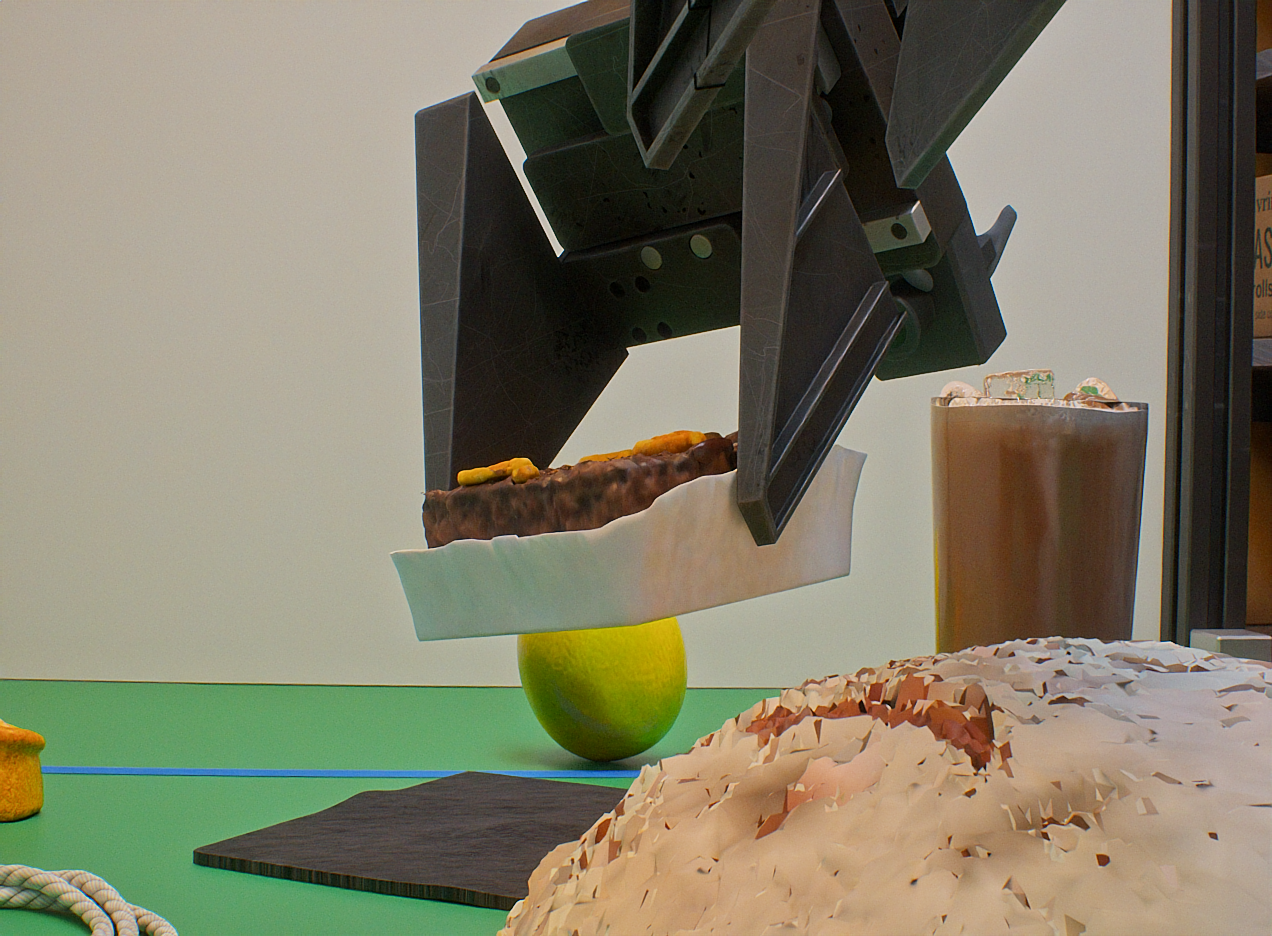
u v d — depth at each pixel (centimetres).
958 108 39.1
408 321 119.2
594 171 49.6
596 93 47.9
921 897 28.0
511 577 43.1
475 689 119.4
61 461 115.7
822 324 44.7
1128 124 127.0
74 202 115.7
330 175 118.3
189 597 117.1
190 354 117.0
